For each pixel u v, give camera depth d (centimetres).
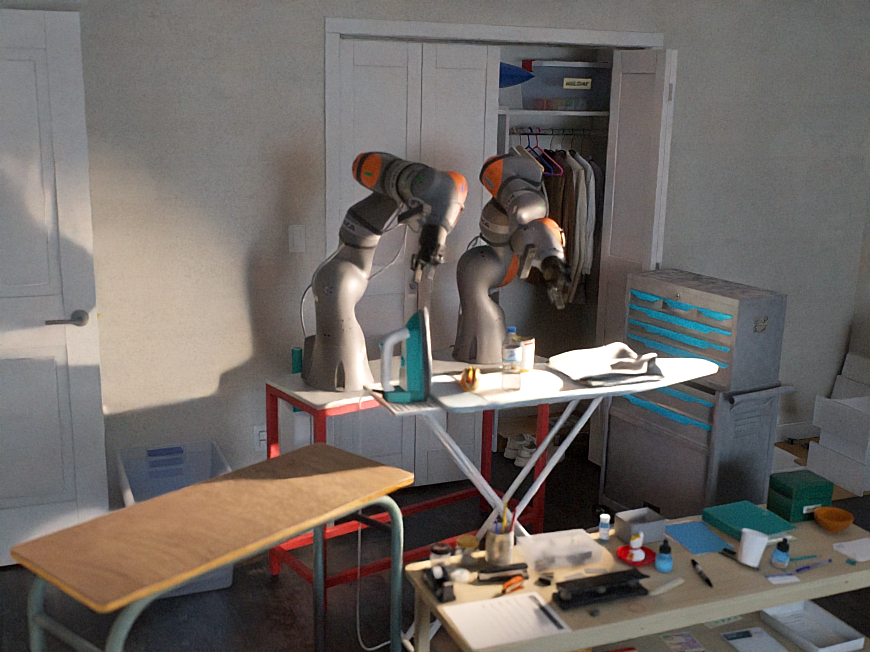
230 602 359.3
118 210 382.3
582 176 477.4
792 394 535.0
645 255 448.9
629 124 451.2
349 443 445.8
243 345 413.3
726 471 377.9
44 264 360.6
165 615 349.6
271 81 393.2
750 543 294.8
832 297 530.2
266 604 358.5
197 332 404.7
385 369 302.0
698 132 474.4
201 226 395.7
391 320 440.7
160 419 407.1
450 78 425.5
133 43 370.8
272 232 407.1
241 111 391.4
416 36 411.3
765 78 482.0
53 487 380.1
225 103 388.4
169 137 383.3
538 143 523.7
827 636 322.1
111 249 384.6
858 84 504.3
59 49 345.9
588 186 481.5
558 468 493.6
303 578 377.9
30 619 236.6
